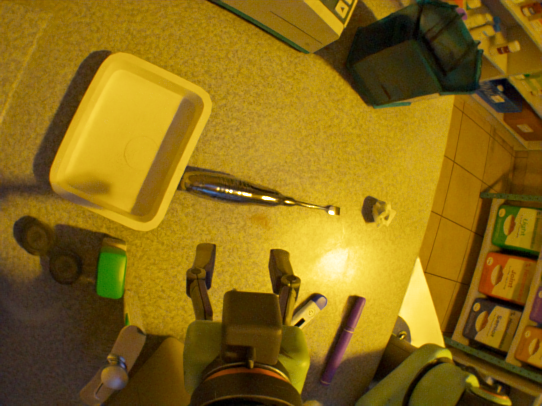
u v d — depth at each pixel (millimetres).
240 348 133
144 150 351
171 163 359
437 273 1775
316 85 422
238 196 365
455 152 1777
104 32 324
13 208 302
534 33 985
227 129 385
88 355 305
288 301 199
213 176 355
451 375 415
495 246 1790
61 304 326
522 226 1582
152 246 363
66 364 328
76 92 320
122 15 329
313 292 439
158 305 368
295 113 414
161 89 350
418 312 681
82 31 314
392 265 485
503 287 1589
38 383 313
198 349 142
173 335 376
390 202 475
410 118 482
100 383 254
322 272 441
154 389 304
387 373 492
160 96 353
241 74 386
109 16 324
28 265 311
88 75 323
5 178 296
